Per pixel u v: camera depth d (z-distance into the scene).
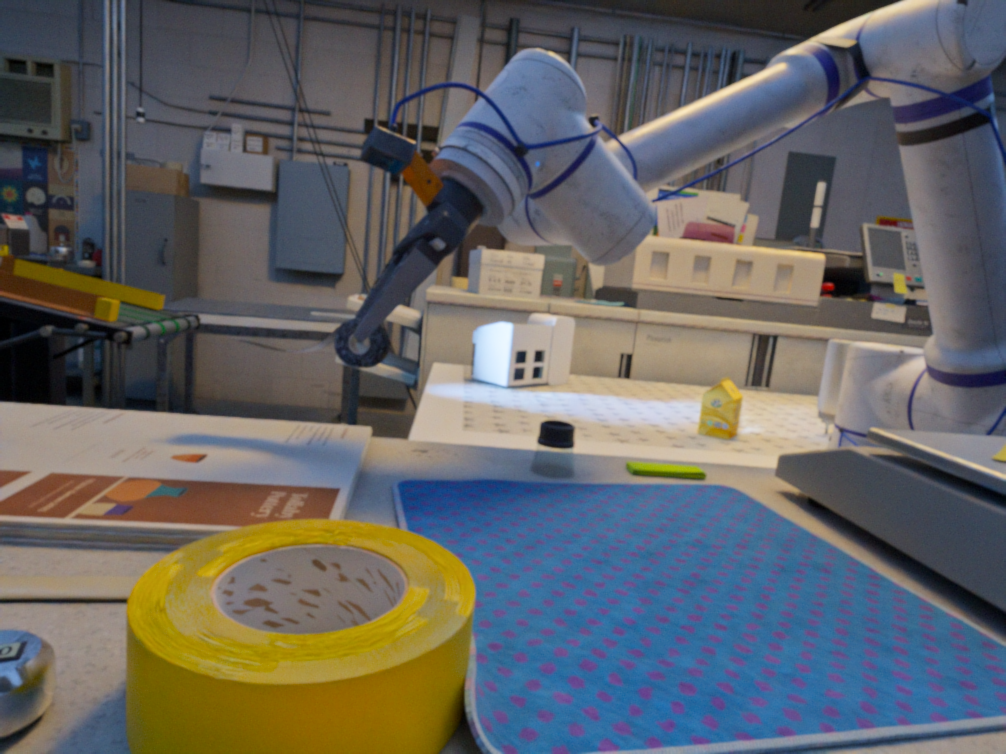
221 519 0.413
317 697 0.209
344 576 0.312
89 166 4.307
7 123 4.104
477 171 0.625
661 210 3.335
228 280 4.497
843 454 0.542
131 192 3.924
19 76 4.065
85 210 4.351
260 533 0.314
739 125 0.911
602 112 4.478
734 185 4.631
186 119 4.304
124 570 0.362
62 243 4.371
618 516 0.515
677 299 2.522
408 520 0.465
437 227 0.584
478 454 0.662
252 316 2.958
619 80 4.470
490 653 0.312
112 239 3.396
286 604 0.308
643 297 2.510
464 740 0.257
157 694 0.216
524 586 0.383
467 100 4.398
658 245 2.491
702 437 1.597
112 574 0.356
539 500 0.535
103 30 3.223
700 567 0.436
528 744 0.254
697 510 0.548
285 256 4.351
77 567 0.360
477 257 2.523
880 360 1.207
